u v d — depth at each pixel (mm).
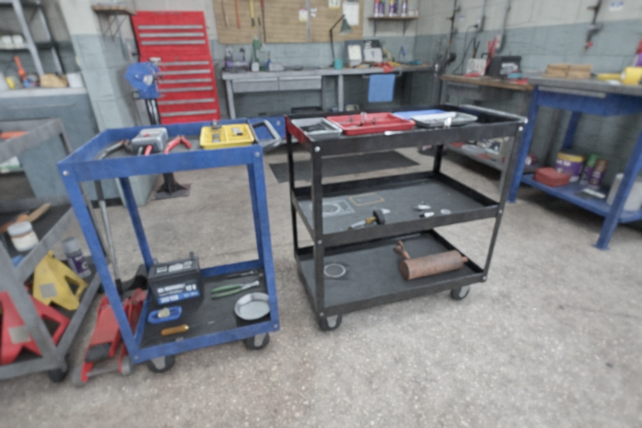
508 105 3018
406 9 3914
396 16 3889
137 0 3339
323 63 4076
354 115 1522
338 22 3745
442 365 1282
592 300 1584
